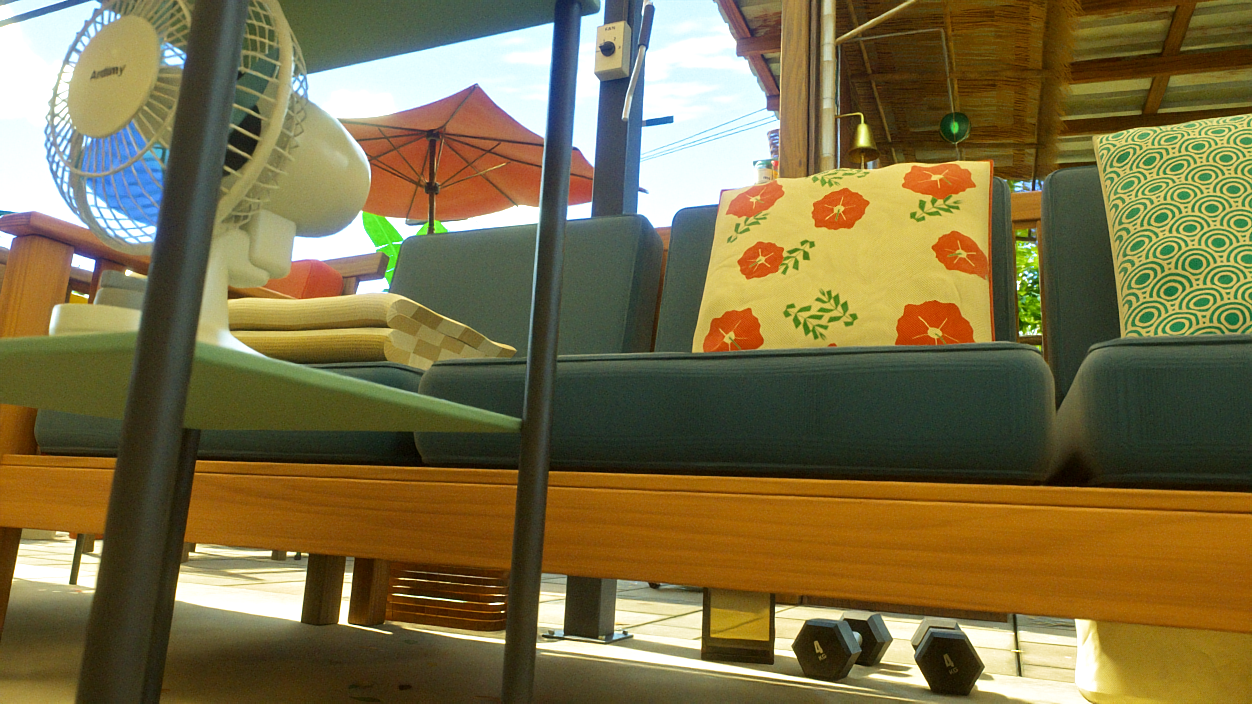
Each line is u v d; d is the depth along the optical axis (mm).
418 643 1509
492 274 1622
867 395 672
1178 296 978
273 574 2733
